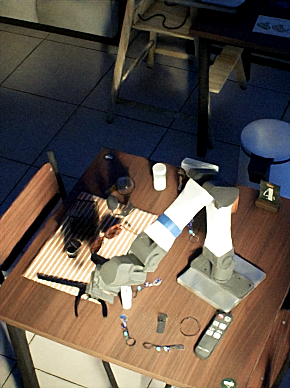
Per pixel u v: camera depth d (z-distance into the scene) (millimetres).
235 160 3870
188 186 1995
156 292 2307
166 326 2215
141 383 2929
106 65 4477
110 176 2678
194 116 3873
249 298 2289
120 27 4432
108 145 3955
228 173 3800
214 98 4241
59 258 2401
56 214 2544
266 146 3278
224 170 3816
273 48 3267
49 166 2637
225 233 2159
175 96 4255
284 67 4428
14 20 4795
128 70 4062
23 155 3902
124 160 2738
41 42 4669
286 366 2154
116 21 4490
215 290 2289
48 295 2296
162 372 2098
